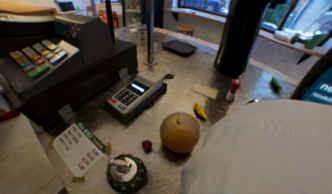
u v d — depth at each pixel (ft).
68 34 1.015
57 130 1.055
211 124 1.250
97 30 1.112
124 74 1.682
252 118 0.293
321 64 0.789
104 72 1.410
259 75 1.991
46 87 0.922
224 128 0.320
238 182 0.189
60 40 1.276
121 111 1.174
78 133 1.066
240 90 1.654
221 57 1.794
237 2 1.268
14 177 3.020
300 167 0.168
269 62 6.402
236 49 1.579
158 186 0.839
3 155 3.395
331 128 0.209
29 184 2.915
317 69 0.799
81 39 1.025
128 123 1.202
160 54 2.198
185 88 1.603
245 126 0.279
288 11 5.090
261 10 1.214
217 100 1.490
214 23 7.103
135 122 1.216
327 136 0.197
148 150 1.033
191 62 2.066
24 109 0.870
